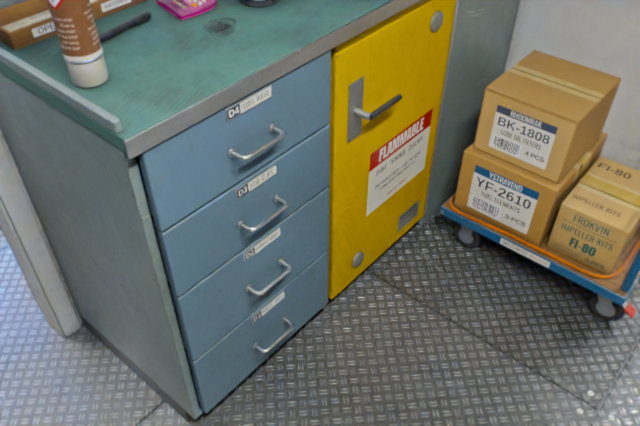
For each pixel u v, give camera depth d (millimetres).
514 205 1788
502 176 1764
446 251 2033
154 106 993
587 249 1724
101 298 1508
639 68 1791
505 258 2008
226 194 1177
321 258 1607
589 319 1819
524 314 1833
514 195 1769
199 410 1507
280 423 1569
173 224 1098
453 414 1587
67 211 1321
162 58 1117
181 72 1078
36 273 1587
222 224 1210
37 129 1175
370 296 1887
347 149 1482
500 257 2012
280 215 1359
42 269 1594
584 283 1736
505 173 1752
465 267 1979
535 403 1610
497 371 1684
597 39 1828
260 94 1120
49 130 1133
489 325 1803
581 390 1639
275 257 1423
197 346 1336
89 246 1346
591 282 1718
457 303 1866
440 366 1697
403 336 1774
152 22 1232
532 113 1627
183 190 1078
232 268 1306
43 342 1760
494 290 1905
